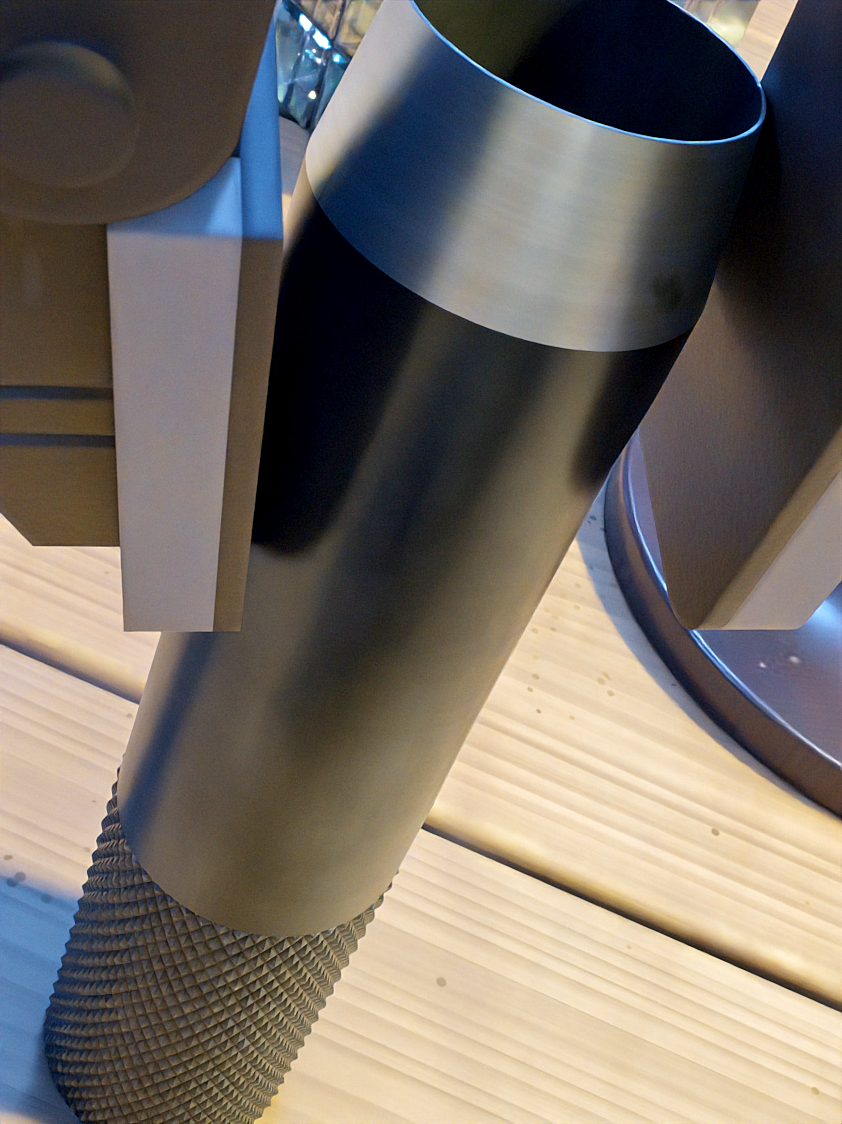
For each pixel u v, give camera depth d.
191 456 0.069
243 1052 0.128
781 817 0.199
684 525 0.092
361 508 0.085
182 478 0.070
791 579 0.085
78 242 0.061
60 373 0.069
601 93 0.090
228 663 0.098
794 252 0.076
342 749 0.099
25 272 0.063
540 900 0.177
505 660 0.100
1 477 0.076
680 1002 0.173
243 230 0.056
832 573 0.085
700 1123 0.162
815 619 0.216
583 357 0.078
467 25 0.087
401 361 0.079
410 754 0.101
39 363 0.068
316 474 0.086
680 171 0.073
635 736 0.202
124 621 0.083
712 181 0.075
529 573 0.091
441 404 0.079
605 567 0.225
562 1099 0.159
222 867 0.109
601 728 0.201
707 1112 0.164
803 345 0.075
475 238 0.074
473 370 0.078
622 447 0.088
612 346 0.078
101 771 0.170
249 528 0.075
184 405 0.065
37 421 0.072
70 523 0.081
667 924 0.183
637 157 0.071
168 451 0.068
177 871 0.112
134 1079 0.132
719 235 0.079
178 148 0.050
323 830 0.105
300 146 0.286
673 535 0.094
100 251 0.062
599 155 0.071
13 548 0.190
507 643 0.097
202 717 0.102
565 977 0.170
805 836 0.198
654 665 0.213
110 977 0.126
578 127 0.070
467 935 0.170
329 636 0.092
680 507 0.093
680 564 0.093
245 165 0.058
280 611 0.093
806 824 0.200
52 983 0.150
